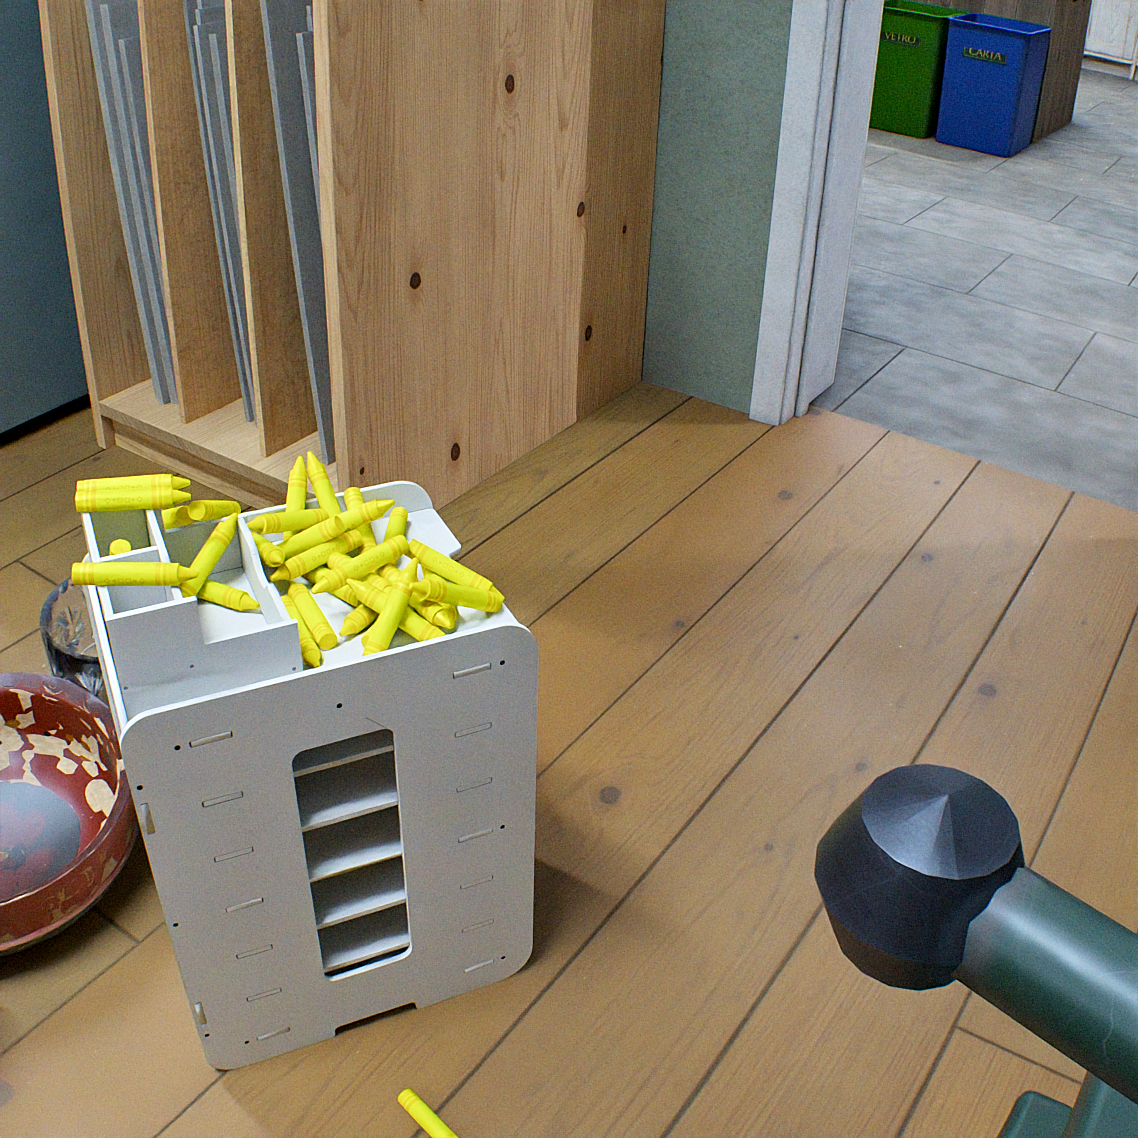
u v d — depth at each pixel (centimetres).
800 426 193.6
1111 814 120.0
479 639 80.3
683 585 153.4
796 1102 91.3
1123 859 114.4
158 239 158.8
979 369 218.3
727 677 137.8
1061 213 319.5
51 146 165.3
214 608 83.9
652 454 183.0
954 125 377.7
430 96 135.7
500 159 151.3
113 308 170.5
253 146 139.2
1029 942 19.1
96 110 155.2
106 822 100.7
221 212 152.4
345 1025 96.0
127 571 71.8
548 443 184.7
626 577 154.4
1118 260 285.9
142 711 73.7
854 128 179.0
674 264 191.9
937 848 19.8
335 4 117.8
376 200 134.4
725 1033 97.0
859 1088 92.4
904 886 19.8
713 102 175.0
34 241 168.8
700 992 100.6
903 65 377.8
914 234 289.4
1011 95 362.0
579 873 111.8
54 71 147.1
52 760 115.0
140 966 99.3
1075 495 178.7
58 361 180.4
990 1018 98.3
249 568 85.3
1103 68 576.0
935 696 136.1
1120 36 560.5
